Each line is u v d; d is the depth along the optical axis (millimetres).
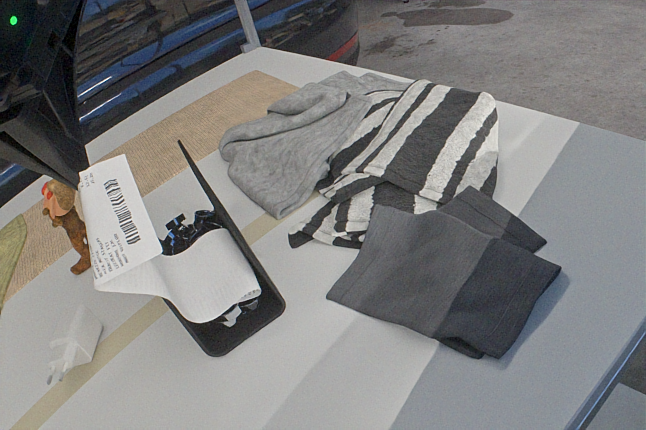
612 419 847
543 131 581
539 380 339
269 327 365
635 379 1176
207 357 338
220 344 343
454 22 3111
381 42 2915
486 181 481
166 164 561
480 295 380
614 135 573
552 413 320
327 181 510
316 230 436
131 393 304
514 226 446
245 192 495
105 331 348
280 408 311
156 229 460
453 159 483
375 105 543
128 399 299
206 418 298
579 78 2381
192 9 981
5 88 139
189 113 679
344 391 326
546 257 428
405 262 412
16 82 138
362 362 345
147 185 524
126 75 867
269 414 307
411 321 357
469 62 2576
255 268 382
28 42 143
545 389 334
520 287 382
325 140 515
